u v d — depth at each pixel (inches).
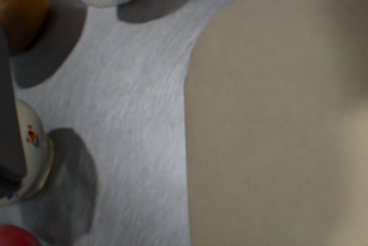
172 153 16.08
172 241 14.57
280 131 10.58
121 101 18.62
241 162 10.86
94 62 20.75
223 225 11.13
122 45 20.13
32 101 22.38
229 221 10.97
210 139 11.70
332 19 11.25
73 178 18.29
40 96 22.13
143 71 18.66
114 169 17.24
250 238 10.47
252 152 10.74
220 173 11.32
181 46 18.10
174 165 15.82
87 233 16.64
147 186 16.05
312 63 10.83
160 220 15.16
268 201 10.31
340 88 10.51
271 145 10.58
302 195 10.02
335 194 9.79
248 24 11.65
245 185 10.70
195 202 12.25
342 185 9.80
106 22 21.57
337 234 9.56
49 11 25.28
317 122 10.36
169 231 14.79
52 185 18.85
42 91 22.21
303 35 11.12
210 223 11.59
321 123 10.33
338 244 9.50
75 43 22.30
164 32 18.99
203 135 12.00
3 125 2.96
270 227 10.17
